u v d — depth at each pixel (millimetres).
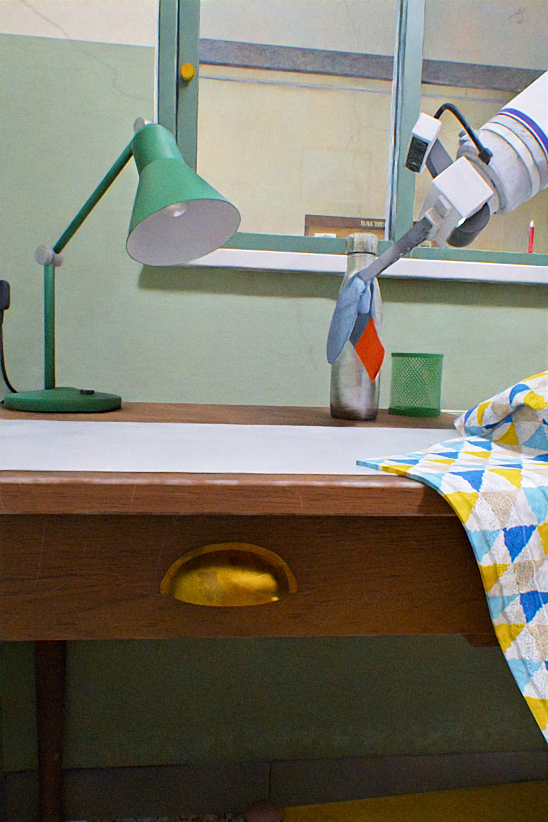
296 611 440
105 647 1016
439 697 1093
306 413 867
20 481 371
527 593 412
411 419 833
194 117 990
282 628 440
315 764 1069
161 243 738
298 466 437
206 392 989
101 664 1018
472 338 1029
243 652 1043
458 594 453
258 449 510
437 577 449
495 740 1114
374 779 1085
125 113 931
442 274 981
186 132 991
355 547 440
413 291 1009
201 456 465
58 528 415
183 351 978
